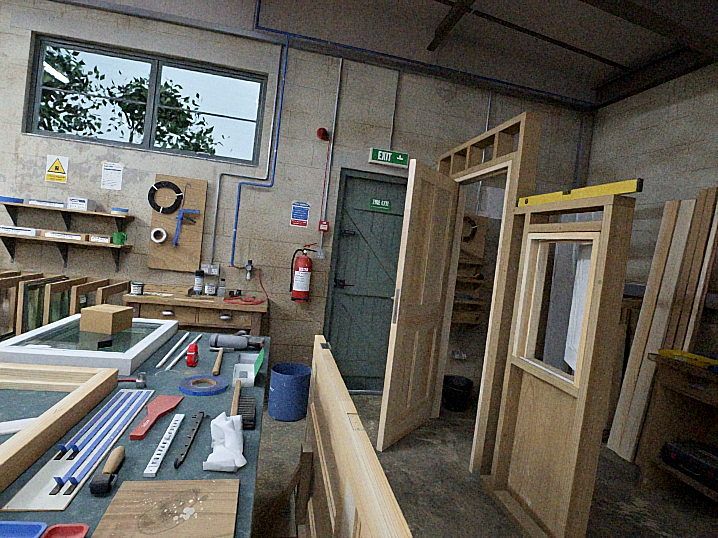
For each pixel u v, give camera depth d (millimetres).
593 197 1684
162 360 1399
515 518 1957
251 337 1806
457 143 3545
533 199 2106
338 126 3307
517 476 2112
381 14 3325
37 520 604
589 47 3261
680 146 2922
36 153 2841
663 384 2350
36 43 2840
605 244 1596
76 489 685
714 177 2656
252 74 3187
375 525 712
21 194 2837
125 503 656
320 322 3378
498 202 3665
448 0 3032
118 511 635
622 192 1544
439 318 3076
